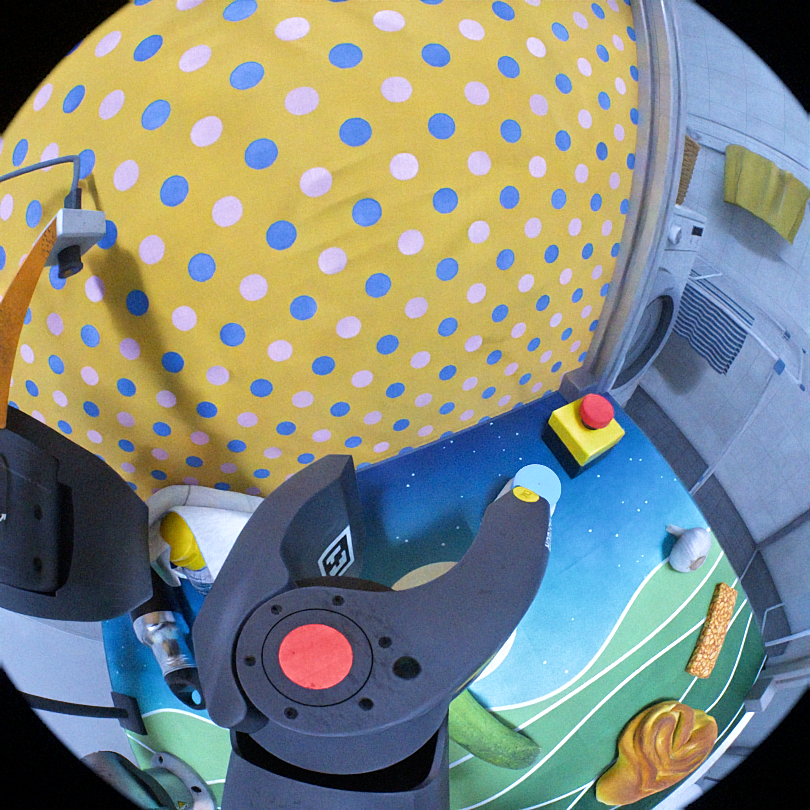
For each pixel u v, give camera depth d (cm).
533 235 20.8
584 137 14.6
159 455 21.2
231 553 7.3
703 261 81.2
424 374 27.8
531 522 9.3
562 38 7.3
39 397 10.5
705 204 66.9
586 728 11.9
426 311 22.8
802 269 29.8
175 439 21.0
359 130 11.7
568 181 17.7
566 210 19.8
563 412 31.0
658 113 10.8
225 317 16.6
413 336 24.1
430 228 17.9
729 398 91.6
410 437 34.1
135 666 14.3
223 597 5.9
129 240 9.9
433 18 6.4
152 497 14.9
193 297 14.6
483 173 15.9
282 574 6.9
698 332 78.8
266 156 10.9
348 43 7.1
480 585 6.7
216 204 11.6
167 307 14.1
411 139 13.0
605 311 30.7
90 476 7.7
